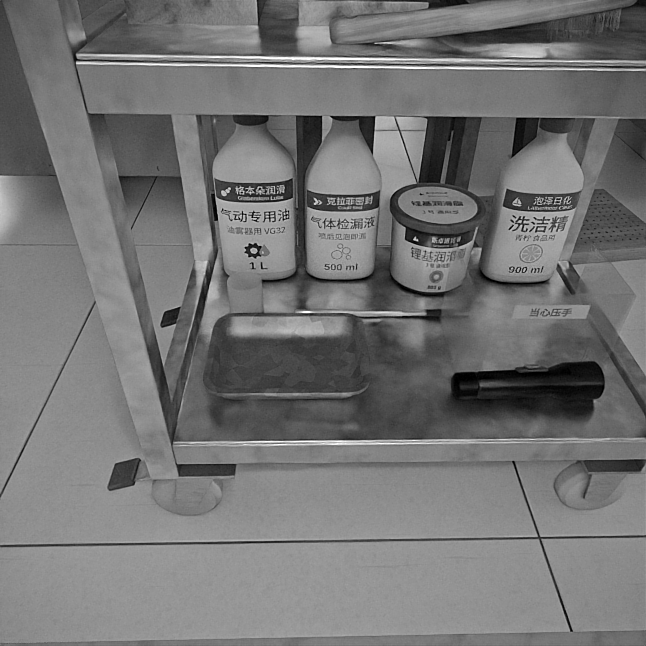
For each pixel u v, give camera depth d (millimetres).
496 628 527
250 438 496
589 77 302
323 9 340
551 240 649
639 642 519
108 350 817
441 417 519
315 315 594
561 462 676
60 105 304
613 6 301
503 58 296
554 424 515
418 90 304
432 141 1074
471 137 889
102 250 364
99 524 602
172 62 293
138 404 458
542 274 680
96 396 746
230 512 616
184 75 296
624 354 598
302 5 338
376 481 651
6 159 1037
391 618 532
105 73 295
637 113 315
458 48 309
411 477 656
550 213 625
